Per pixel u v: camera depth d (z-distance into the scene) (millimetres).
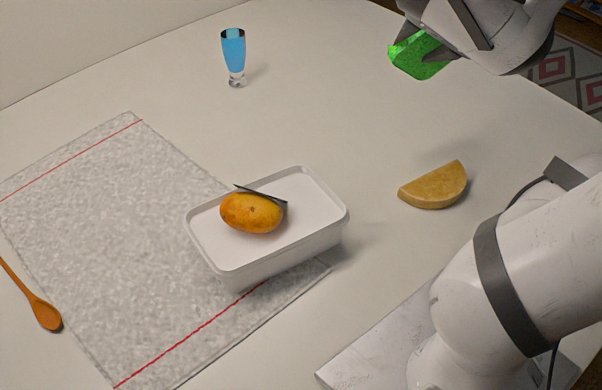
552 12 481
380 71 1167
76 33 1116
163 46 1250
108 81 1154
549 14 480
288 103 1086
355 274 803
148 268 804
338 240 828
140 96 1111
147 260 815
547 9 477
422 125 1040
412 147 996
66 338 719
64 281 783
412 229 862
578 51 2870
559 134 1029
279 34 1278
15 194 911
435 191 883
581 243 305
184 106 1083
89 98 1112
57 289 773
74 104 1099
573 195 325
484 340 339
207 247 751
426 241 845
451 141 1008
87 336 719
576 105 2489
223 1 1353
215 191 915
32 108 1096
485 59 513
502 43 487
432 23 506
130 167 956
